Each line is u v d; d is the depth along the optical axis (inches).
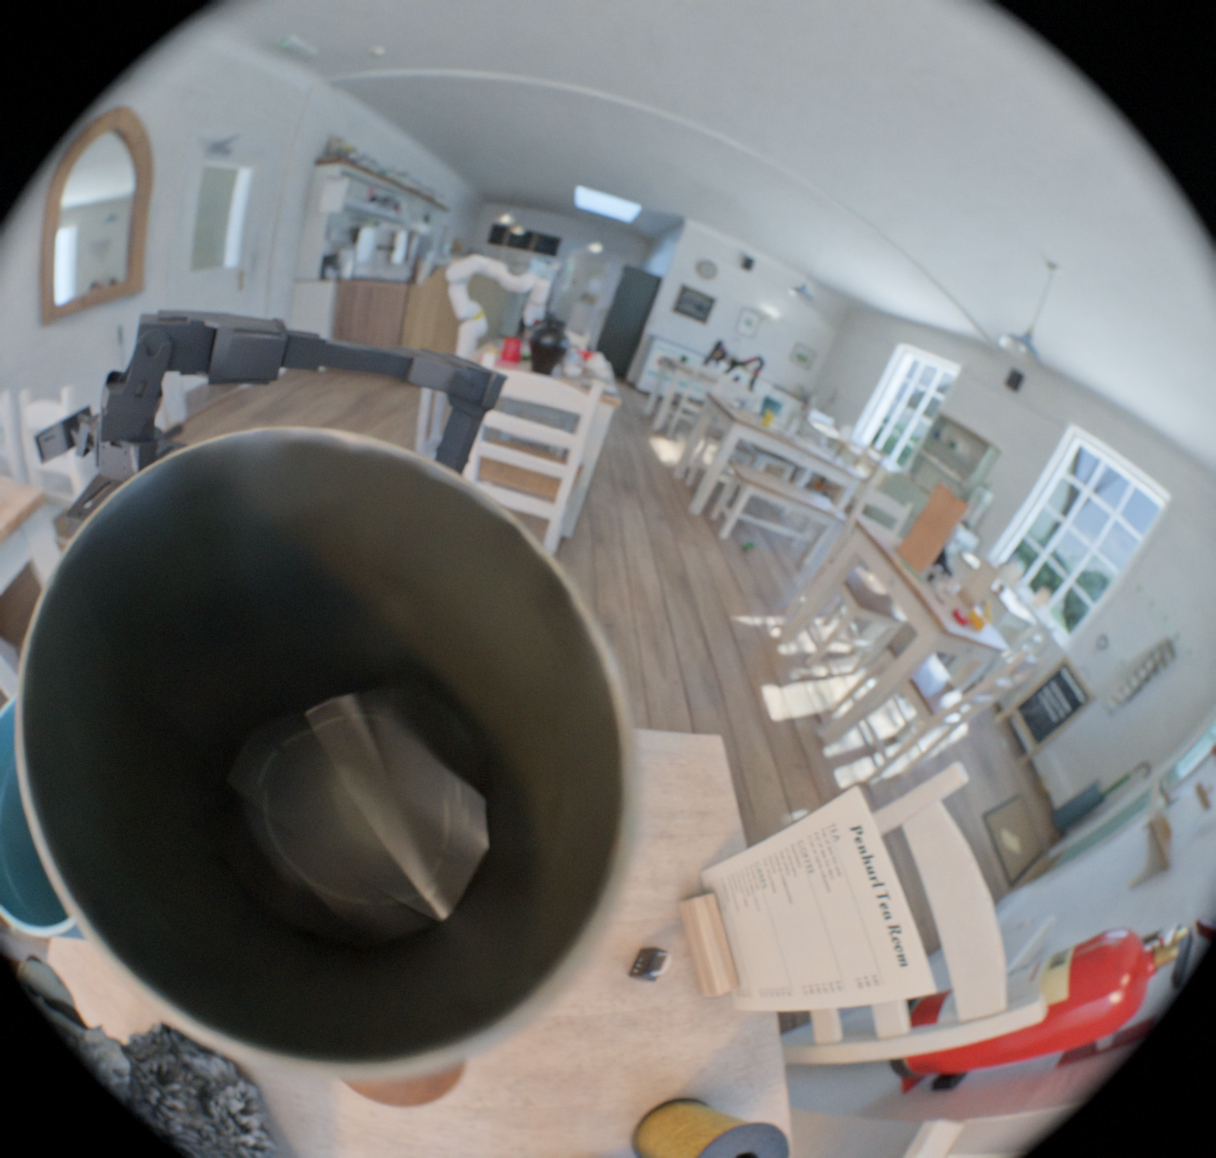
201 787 5.49
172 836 3.42
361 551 8.64
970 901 10.19
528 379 43.17
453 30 29.49
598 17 26.64
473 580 7.71
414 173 128.81
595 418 66.71
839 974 6.44
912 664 47.76
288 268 88.35
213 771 6.27
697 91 48.69
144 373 4.92
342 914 6.21
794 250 148.55
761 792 50.82
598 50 38.69
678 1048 7.95
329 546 8.46
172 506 5.13
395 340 120.84
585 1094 6.22
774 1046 8.04
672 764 17.36
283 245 77.15
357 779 9.53
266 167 49.66
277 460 6.87
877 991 5.25
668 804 15.75
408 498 7.71
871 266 114.99
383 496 7.83
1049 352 68.46
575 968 2.32
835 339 215.72
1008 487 104.43
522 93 63.27
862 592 68.74
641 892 12.53
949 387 131.22
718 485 137.74
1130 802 31.36
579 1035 7.93
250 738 8.27
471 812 9.39
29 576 13.96
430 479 7.31
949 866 12.09
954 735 74.55
